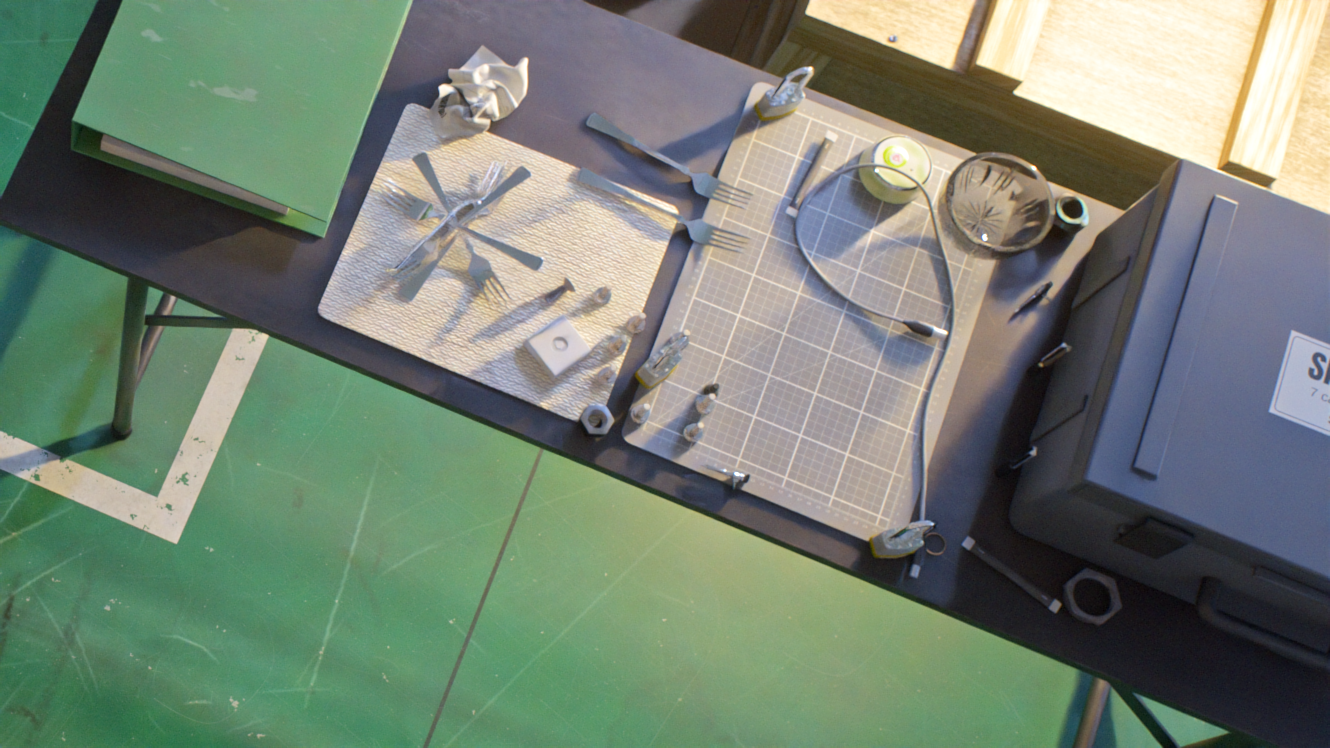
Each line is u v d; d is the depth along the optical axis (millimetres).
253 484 2923
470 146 2249
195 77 2202
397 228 2218
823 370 2180
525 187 2236
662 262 2216
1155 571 2071
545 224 2223
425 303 2193
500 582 2887
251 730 2818
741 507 2135
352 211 2226
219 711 2824
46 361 2972
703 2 3016
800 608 2885
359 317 2186
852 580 2898
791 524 2130
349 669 2846
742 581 2895
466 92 2239
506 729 2825
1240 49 2567
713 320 2194
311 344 2179
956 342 2192
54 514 2904
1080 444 2008
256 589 2877
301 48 2226
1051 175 2697
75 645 2848
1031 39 2532
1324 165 2522
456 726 2825
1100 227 2239
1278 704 2084
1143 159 2554
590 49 2291
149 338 2805
